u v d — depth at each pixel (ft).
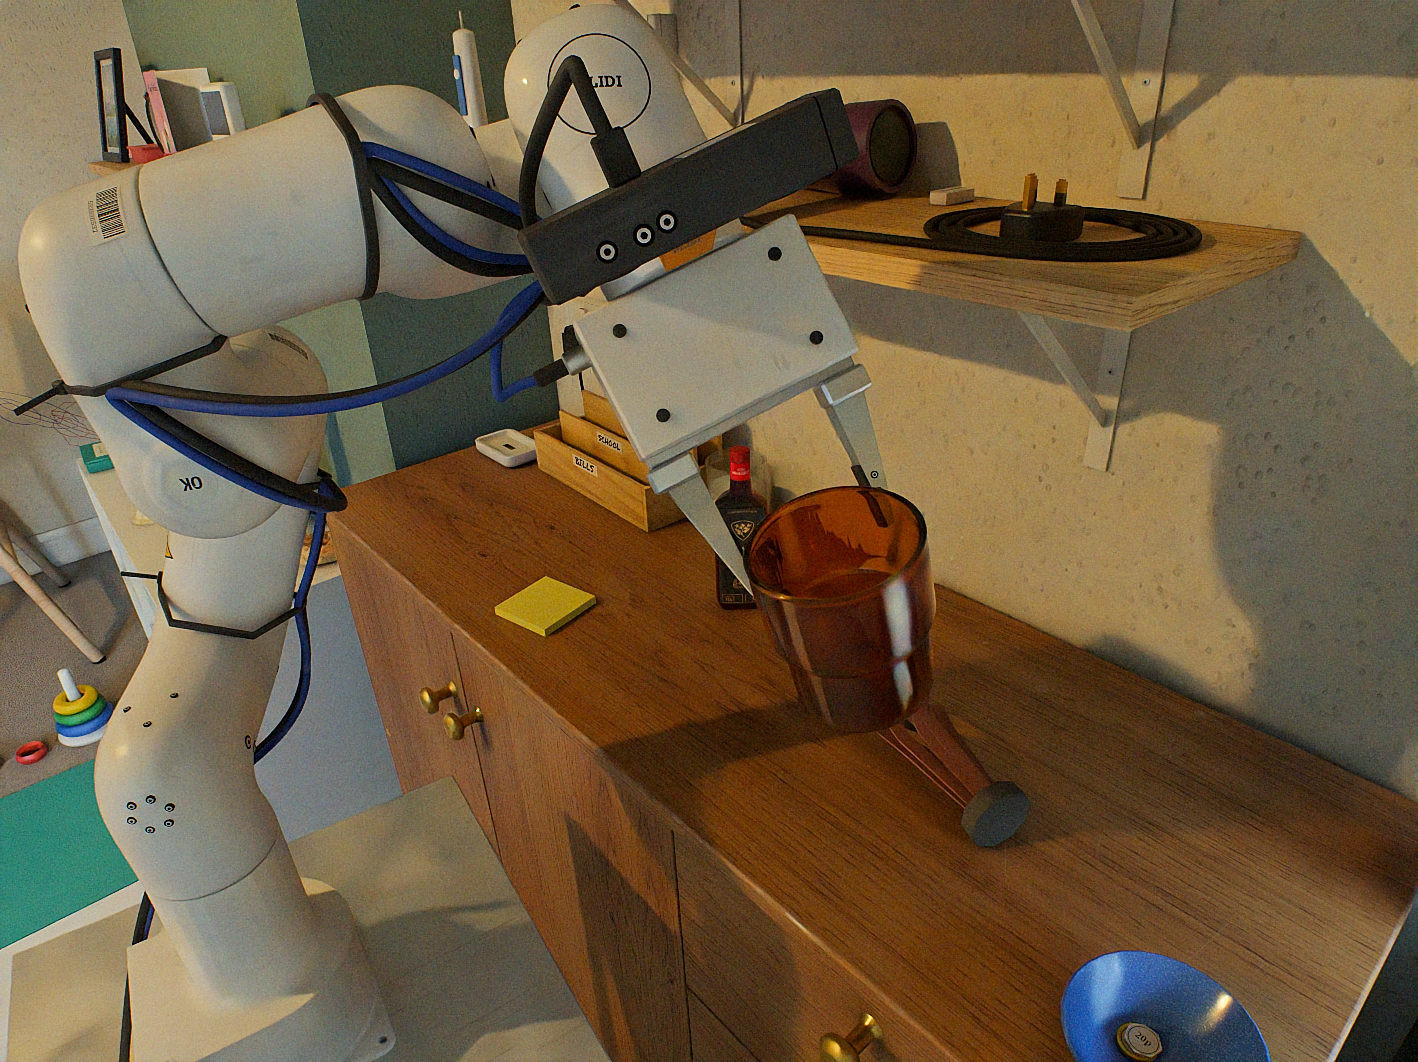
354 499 3.987
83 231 1.133
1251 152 2.030
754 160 1.012
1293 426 2.164
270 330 1.596
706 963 2.479
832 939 1.915
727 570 2.984
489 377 4.612
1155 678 2.699
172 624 1.766
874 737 2.479
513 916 2.255
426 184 1.156
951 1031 1.719
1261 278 2.107
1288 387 2.143
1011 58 2.384
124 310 1.170
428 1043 1.959
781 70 2.991
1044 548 2.850
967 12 2.431
